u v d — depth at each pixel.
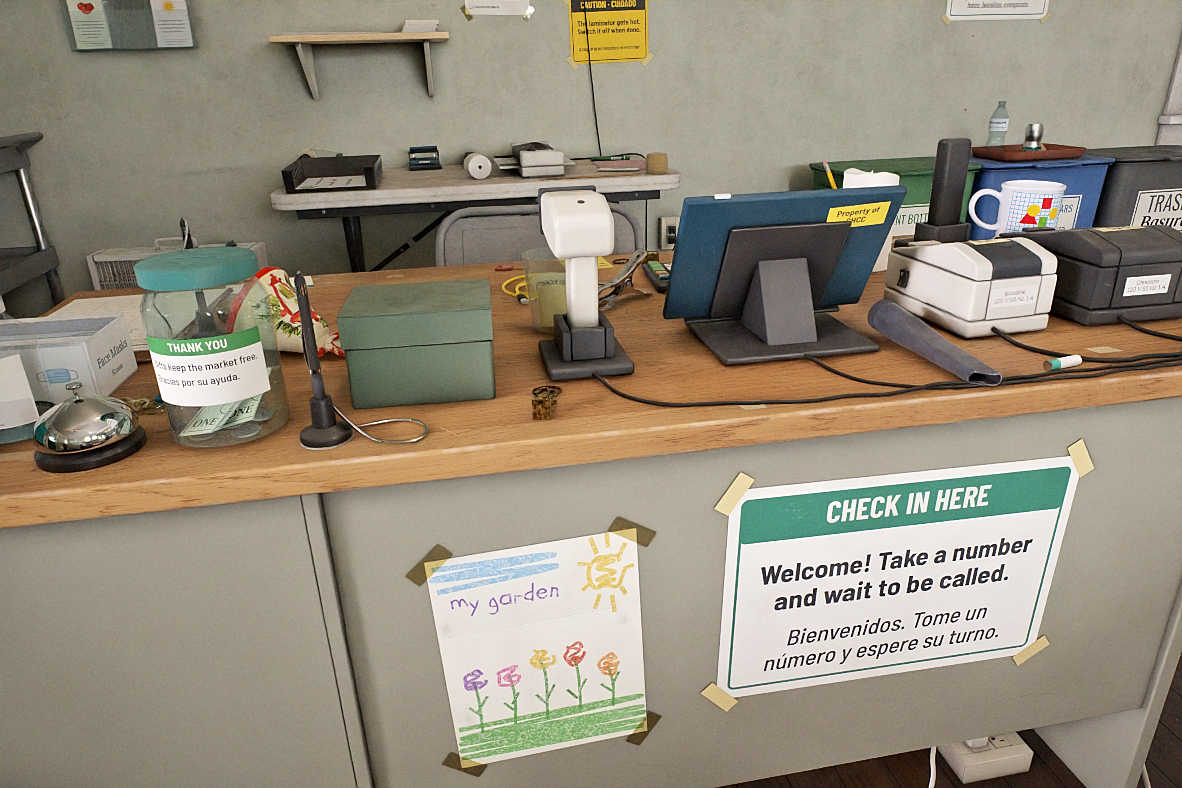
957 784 1.230
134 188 2.643
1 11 2.393
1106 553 0.953
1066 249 0.954
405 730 0.854
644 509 0.804
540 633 0.837
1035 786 1.223
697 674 0.902
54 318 0.851
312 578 0.751
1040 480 0.888
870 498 0.852
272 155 2.685
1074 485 0.901
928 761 1.272
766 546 0.850
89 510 0.644
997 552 0.917
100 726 0.769
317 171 2.528
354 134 2.709
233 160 2.668
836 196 0.839
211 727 0.793
